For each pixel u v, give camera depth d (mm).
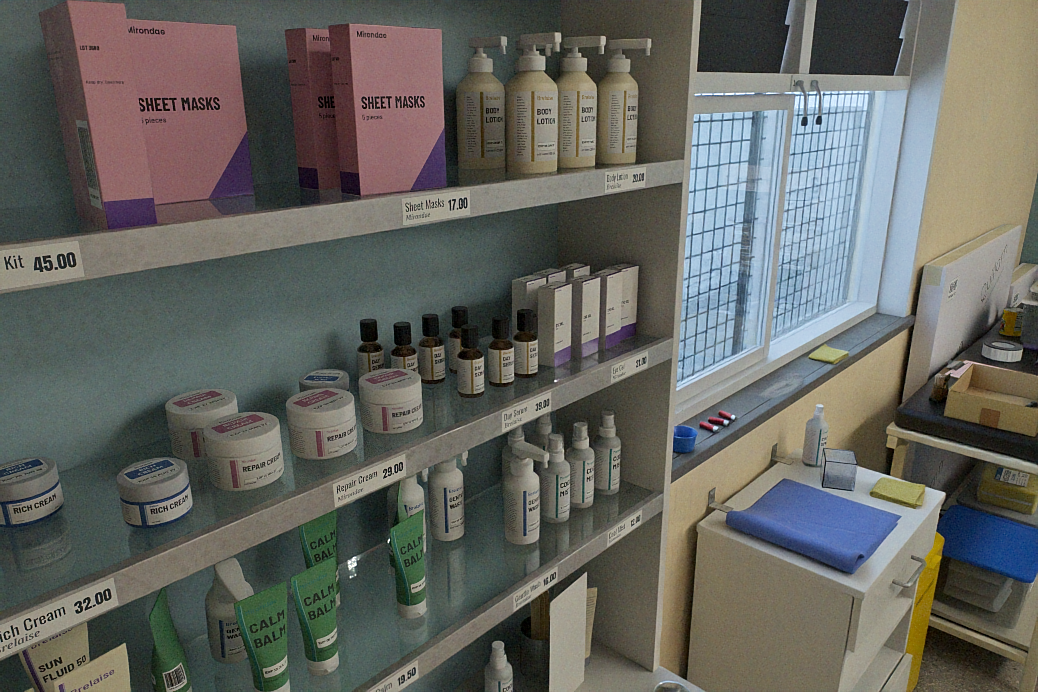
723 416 1919
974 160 3017
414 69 737
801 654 1710
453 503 1057
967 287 2975
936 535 2321
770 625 1748
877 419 2799
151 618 733
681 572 1866
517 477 1042
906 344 2869
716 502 1905
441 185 791
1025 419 2233
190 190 697
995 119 3117
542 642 1249
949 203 2890
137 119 542
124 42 526
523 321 953
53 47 562
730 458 1935
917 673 2451
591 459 1136
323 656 820
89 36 513
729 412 1955
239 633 817
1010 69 3122
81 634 727
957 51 2574
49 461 673
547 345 1004
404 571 894
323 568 814
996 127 3155
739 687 1851
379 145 728
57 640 711
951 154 2775
